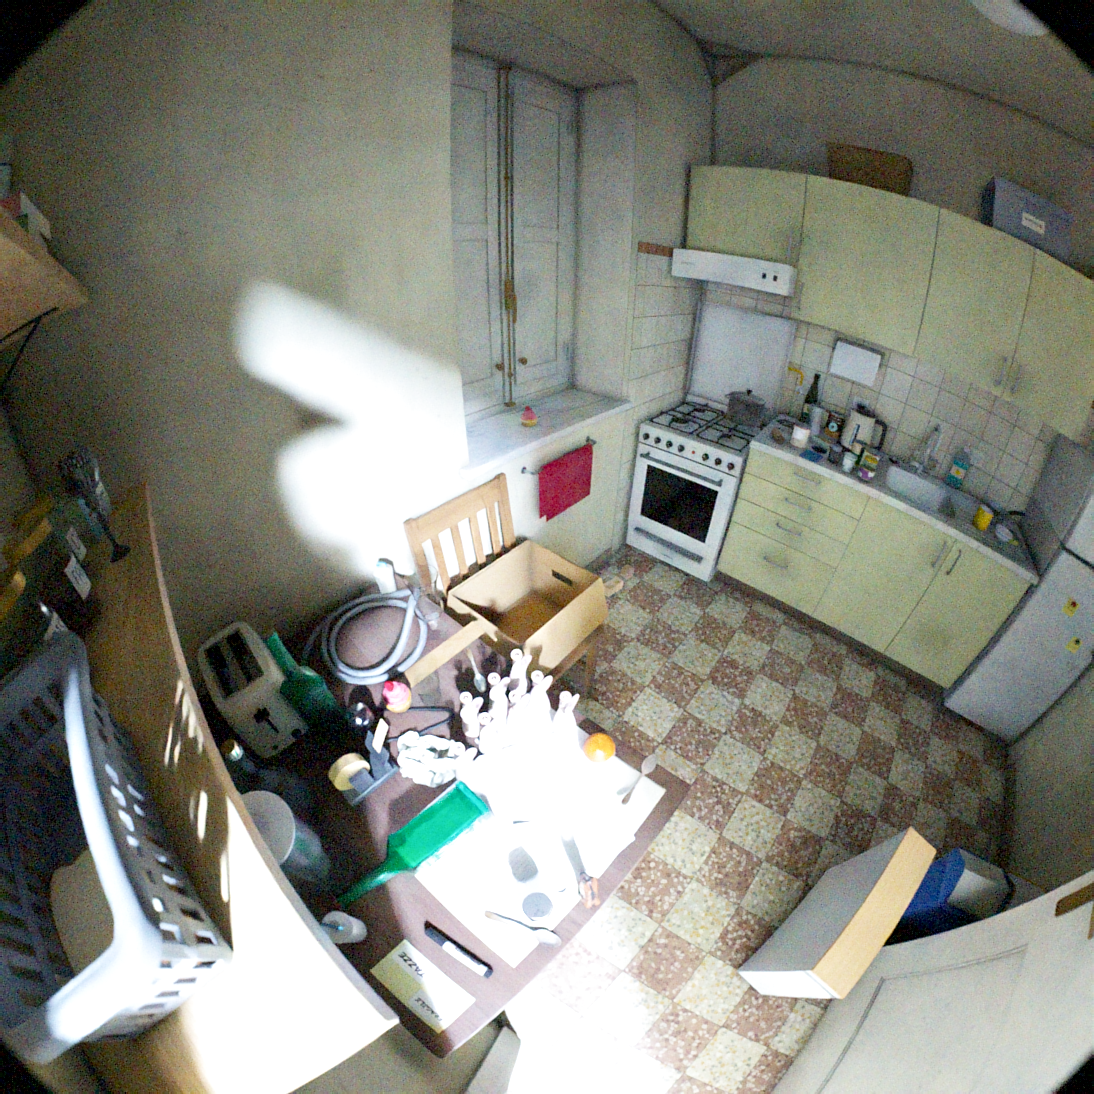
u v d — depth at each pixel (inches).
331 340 32.02
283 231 23.31
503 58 30.49
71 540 12.02
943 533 51.49
